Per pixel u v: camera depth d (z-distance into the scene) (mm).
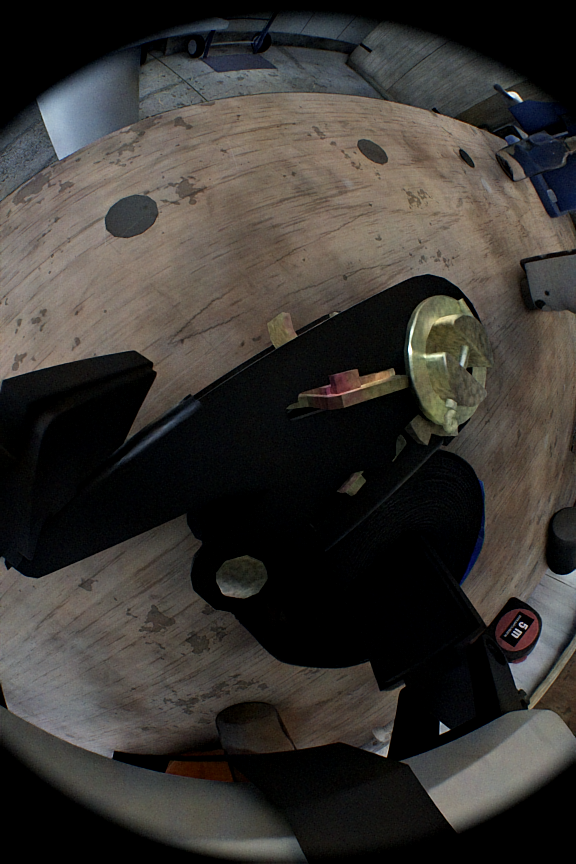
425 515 94
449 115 736
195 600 92
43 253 52
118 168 54
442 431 60
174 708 96
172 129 55
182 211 68
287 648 83
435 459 91
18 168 351
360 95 832
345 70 733
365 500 58
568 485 264
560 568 233
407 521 91
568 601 246
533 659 218
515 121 633
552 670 177
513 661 175
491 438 146
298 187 80
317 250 88
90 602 76
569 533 210
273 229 81
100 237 60
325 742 161
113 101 93
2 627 57
